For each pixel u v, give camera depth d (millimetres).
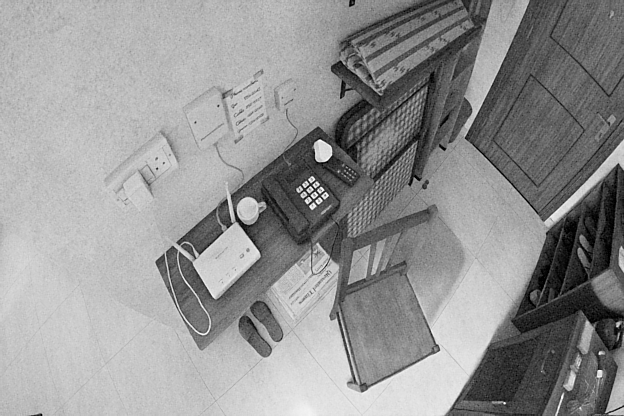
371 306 1185
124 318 1456
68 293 1460
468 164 2135
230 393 1340
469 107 1990
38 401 1023
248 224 794
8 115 232
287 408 1327
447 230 1857
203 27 460
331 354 1478
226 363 1416
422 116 1555
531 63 1447
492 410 930
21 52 210
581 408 598
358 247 871
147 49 399
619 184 1016
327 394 1374
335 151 946
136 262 677
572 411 589
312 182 842
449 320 1574
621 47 835
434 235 1837
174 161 567
